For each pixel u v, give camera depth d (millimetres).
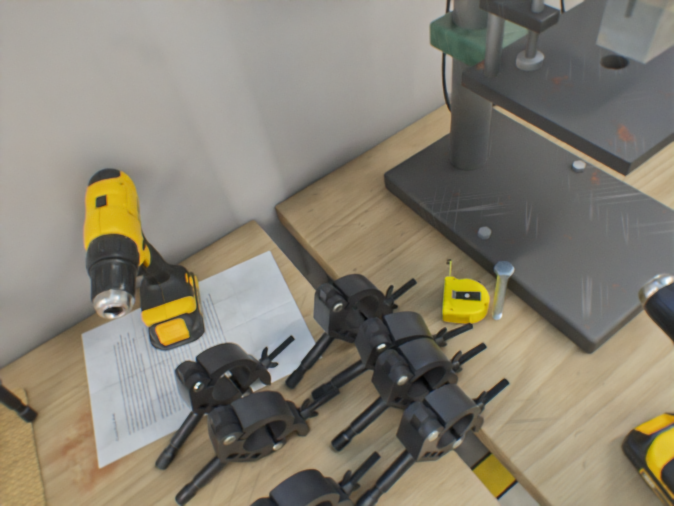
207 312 746
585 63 526
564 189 748
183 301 700
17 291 687
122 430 652
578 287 645
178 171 721
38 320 733
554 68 528
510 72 535
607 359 619
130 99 623
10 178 598
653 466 506
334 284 612
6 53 525
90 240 563
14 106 557
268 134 775
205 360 570
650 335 630
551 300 639
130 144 657
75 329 763
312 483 489
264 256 797
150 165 691
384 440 597
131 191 628
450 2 752
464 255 744
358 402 630
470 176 792
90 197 601
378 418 614
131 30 579
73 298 745
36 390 708
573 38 556
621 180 745
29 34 526
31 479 628
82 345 743
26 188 615
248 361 596
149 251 649
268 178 826
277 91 739
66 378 713
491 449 601
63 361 731
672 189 764
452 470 567
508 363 633
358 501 548
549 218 719
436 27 645
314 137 832
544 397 602
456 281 688
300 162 847
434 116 949
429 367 540
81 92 587
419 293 715
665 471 494
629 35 544
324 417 625
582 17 578
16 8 508
